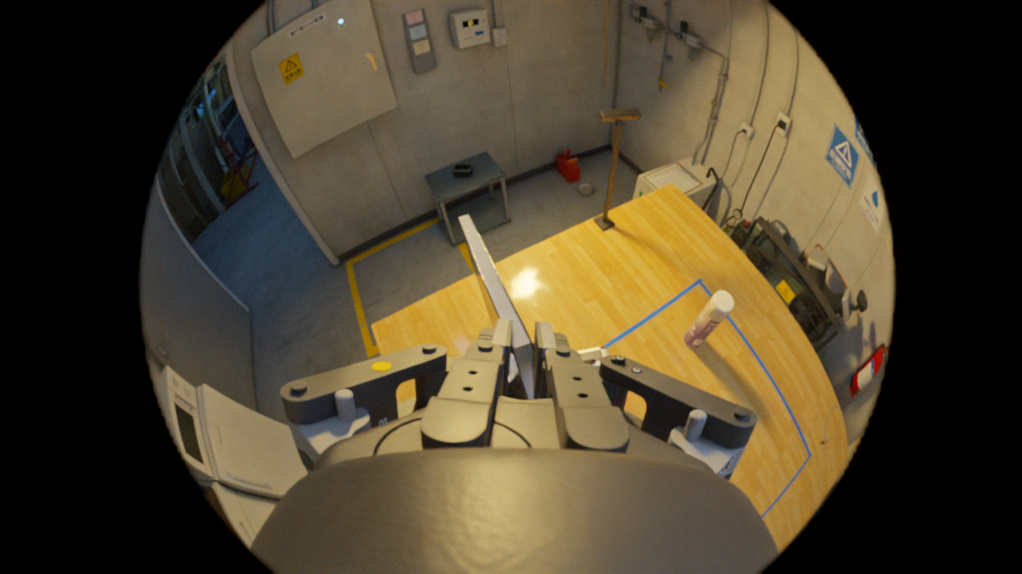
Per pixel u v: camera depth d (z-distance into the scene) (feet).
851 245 2.984
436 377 0.341
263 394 5.574
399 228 7.638
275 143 4.399
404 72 4.830
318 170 5.397
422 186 7.078
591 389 0.254
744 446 0.208
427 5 3.904
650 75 5.903
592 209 7.634
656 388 0.287
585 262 3.615
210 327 4.641
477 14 4.190
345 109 4.353
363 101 4.424
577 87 6.776
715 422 0.227
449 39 4.682
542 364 0.386
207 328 4.503
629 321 3.203
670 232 3.769
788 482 1.936
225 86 12.579
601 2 4.965
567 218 7.525
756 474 2.139
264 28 2.338
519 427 0.230
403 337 3.284
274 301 6.928
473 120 6.382
